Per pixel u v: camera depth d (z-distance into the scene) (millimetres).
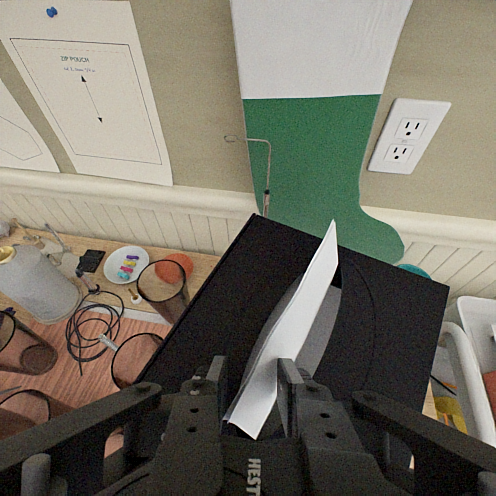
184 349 169
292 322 147
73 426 70
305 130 355
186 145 475
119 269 679
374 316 169
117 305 626
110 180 570
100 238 778
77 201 659
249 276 192
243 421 129
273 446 66
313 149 374
